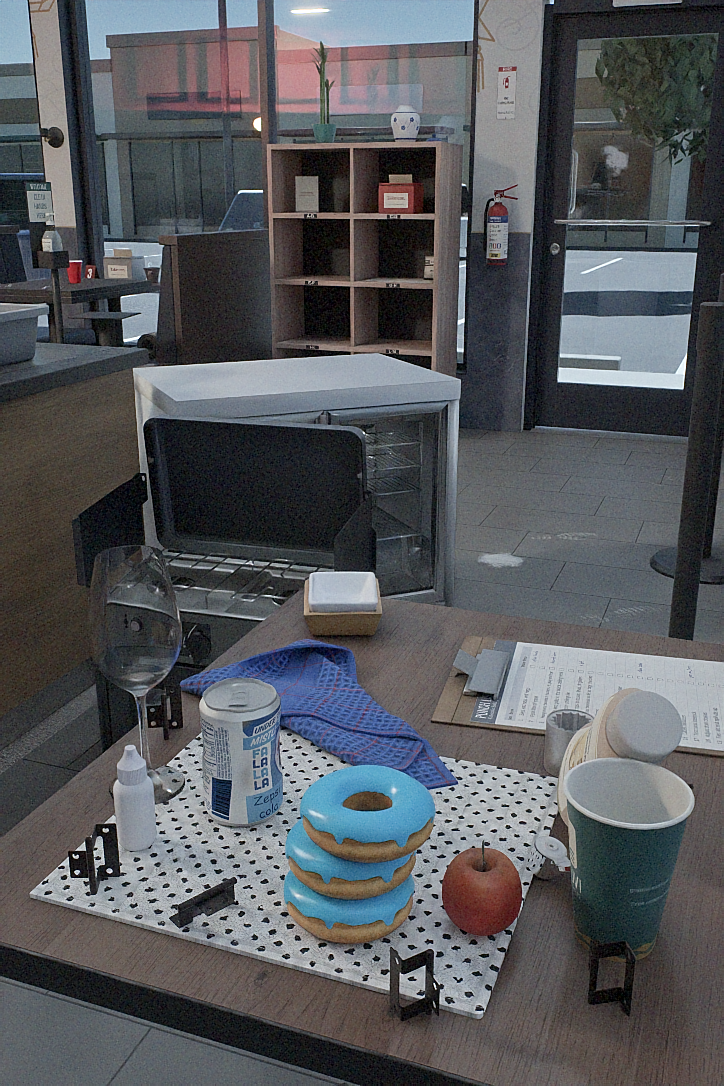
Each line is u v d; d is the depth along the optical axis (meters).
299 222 5.786
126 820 0.856
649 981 0.732
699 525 2.567
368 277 5.622
